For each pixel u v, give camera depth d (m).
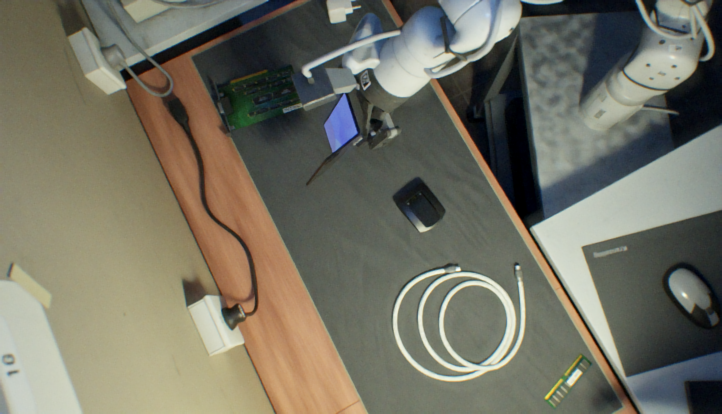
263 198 1.032
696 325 0.958
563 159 1.133
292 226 1.020
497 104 1.589
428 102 1.073
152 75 1.086
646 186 1.019
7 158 0.515
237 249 1.012
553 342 0.976
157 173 1.000
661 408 0.936
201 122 1.065
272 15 1.115
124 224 0.718
